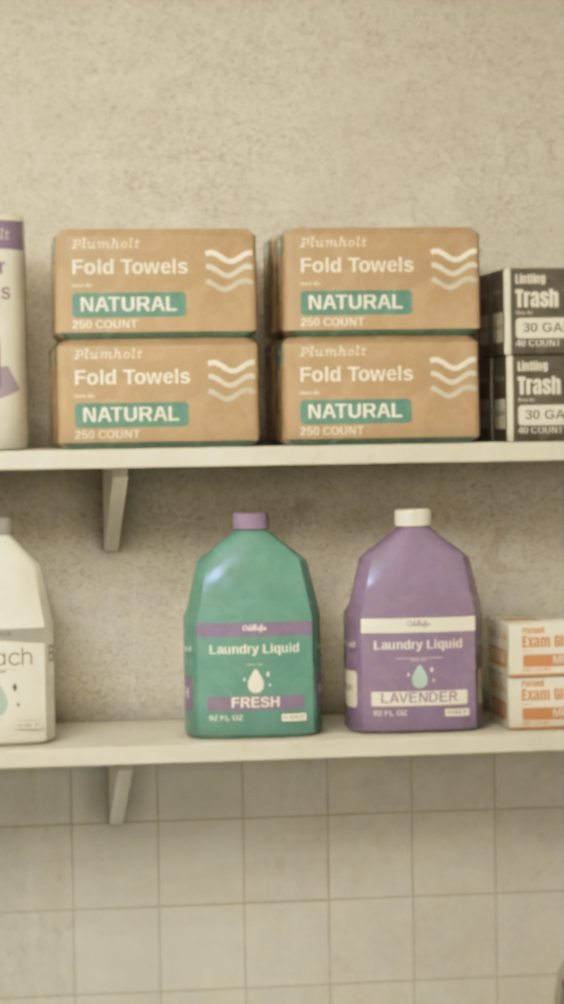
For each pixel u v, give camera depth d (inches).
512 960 131.46
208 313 119.32
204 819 129.17
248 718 120.46
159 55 127.94
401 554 121.39
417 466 130.30
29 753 118.02
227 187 128.59
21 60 127.07
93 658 128.50
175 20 127.98
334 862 130.10
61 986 128.52
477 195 130.24
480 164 130.20
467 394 121.03
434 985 130.97
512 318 121.15
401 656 121.31
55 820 128.21
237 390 119.60
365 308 120.26
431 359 120.75
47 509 127.97
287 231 120.06
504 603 131.11
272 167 128.85
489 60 130.09
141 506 128.56
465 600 121.77
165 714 129.06
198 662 120.47
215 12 128.23
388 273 120.35
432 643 121.45
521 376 121.30
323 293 119.98
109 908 128.70
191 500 128.88
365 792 130.19
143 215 128.10
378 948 130.54
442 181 129.98
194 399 119.36
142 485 128.54
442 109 129.86
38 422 127.77
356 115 129.31
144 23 127.79
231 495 129.13
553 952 131.72
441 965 130.99
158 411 119.17
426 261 120.56
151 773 128.75
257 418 119.94
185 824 129.06
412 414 120.72
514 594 131.16
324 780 129.89
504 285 121.10
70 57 127.38
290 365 119.92
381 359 120.44
